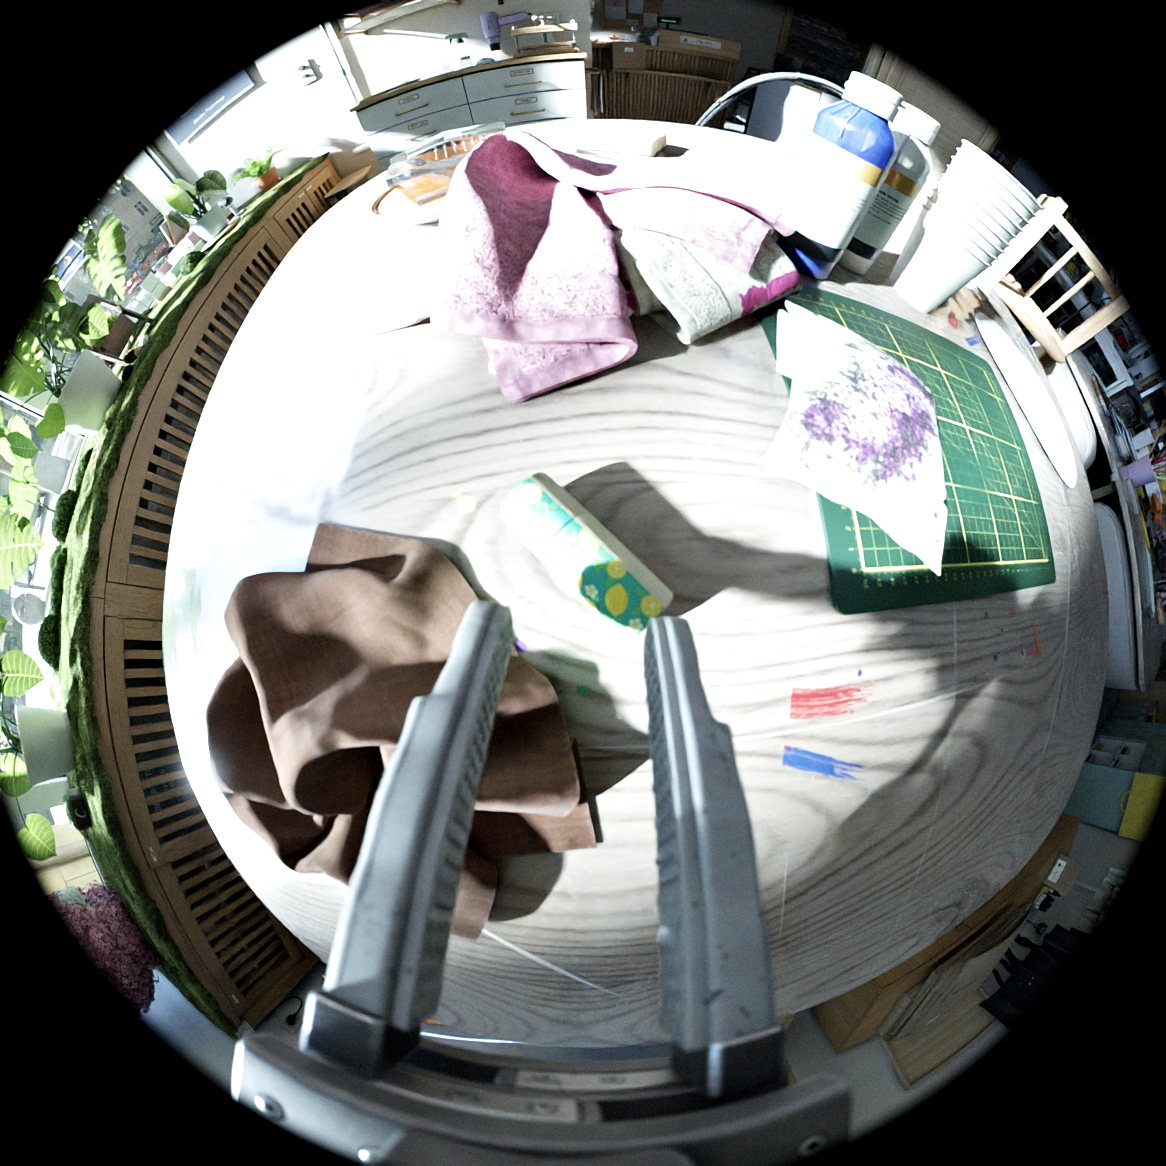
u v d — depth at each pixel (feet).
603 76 2.433
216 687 0.381
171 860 1.167
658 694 0.262
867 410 0.325
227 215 1.646
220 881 1.653
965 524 0.435
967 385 0.473
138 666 2.032
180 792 1.630
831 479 0.355
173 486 1.925
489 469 0.491
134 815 0.985
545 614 0.463
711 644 0.448
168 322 1.245
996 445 0.451
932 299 0.455
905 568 0.434
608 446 0.486
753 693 0.437
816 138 0.200
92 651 0.995
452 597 0.464
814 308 0.503
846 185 0.256
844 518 0.449
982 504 0.437
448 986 0.381
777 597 0.451
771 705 0.433
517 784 0.364
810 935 0.368
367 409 0.521
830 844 0.397
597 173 0.421
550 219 0.407
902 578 0.433
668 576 0.461
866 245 0.430
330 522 0.496
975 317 0.501
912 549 0.354
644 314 0.491
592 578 0.385
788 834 0.406
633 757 0.435
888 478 0.327
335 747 0.307
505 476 0.488
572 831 0.420
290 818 0.378
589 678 0.451
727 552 0.461
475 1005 0.372
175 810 1.485
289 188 1.729
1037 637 0.398
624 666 0.450
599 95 1.772
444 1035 0.458
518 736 0.415
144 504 1.827
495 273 0.395
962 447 0.454
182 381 1.721
